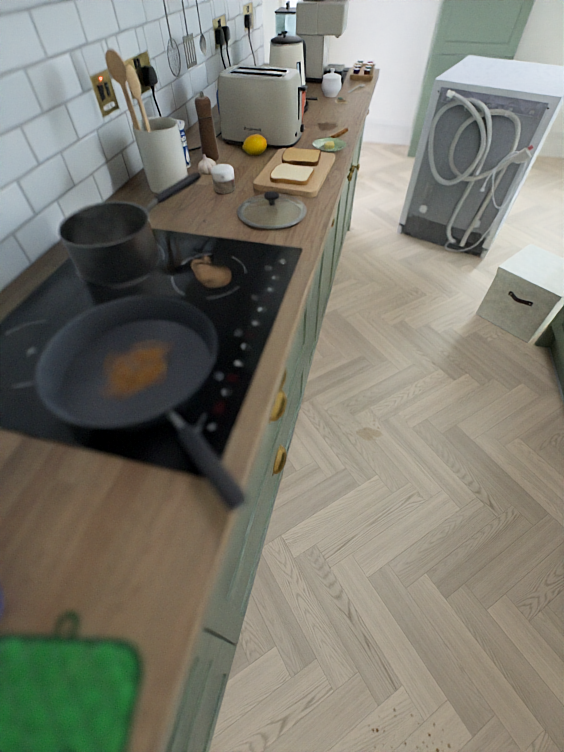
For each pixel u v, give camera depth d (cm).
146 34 106.5
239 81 113.2
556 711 102.9
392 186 306.8
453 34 272.4
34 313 72.5
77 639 39.1
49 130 81.9
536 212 277.6
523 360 184.7
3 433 56.1
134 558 44.9
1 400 59.3
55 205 87.1
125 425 51.3
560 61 295.7
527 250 191.4
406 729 100.8
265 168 111.4
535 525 134.4
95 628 40.5
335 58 328.4
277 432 102.9
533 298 178.2
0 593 42.7
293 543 131.3
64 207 89.7
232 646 92.9
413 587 122.3
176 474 51.7
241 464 52.6
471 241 237.4
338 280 227.1
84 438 54.8
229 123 122.8
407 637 113.8
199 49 135.6
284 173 106.0
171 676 37.8
